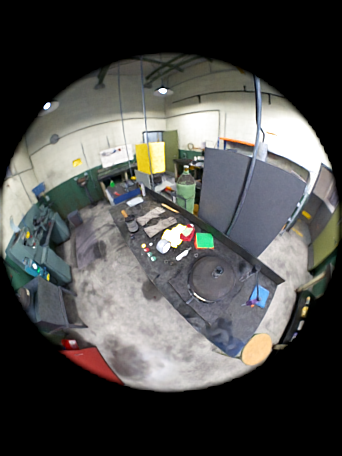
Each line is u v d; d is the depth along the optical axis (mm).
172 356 631
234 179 633
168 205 1373
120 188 1855
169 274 739
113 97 1641
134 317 1050
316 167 629
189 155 3571
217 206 874
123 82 1341
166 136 3549
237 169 577
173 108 2666
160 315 1088
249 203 621
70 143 1821
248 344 345
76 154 2168
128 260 1744
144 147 1409
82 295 1175
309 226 1771
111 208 1439
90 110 1544
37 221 1034
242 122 1572
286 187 360
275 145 1295
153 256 852
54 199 2287
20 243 475
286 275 1122
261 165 434
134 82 1515
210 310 501
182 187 1147
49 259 970
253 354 240
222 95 1341
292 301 720
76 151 2113
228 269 536
